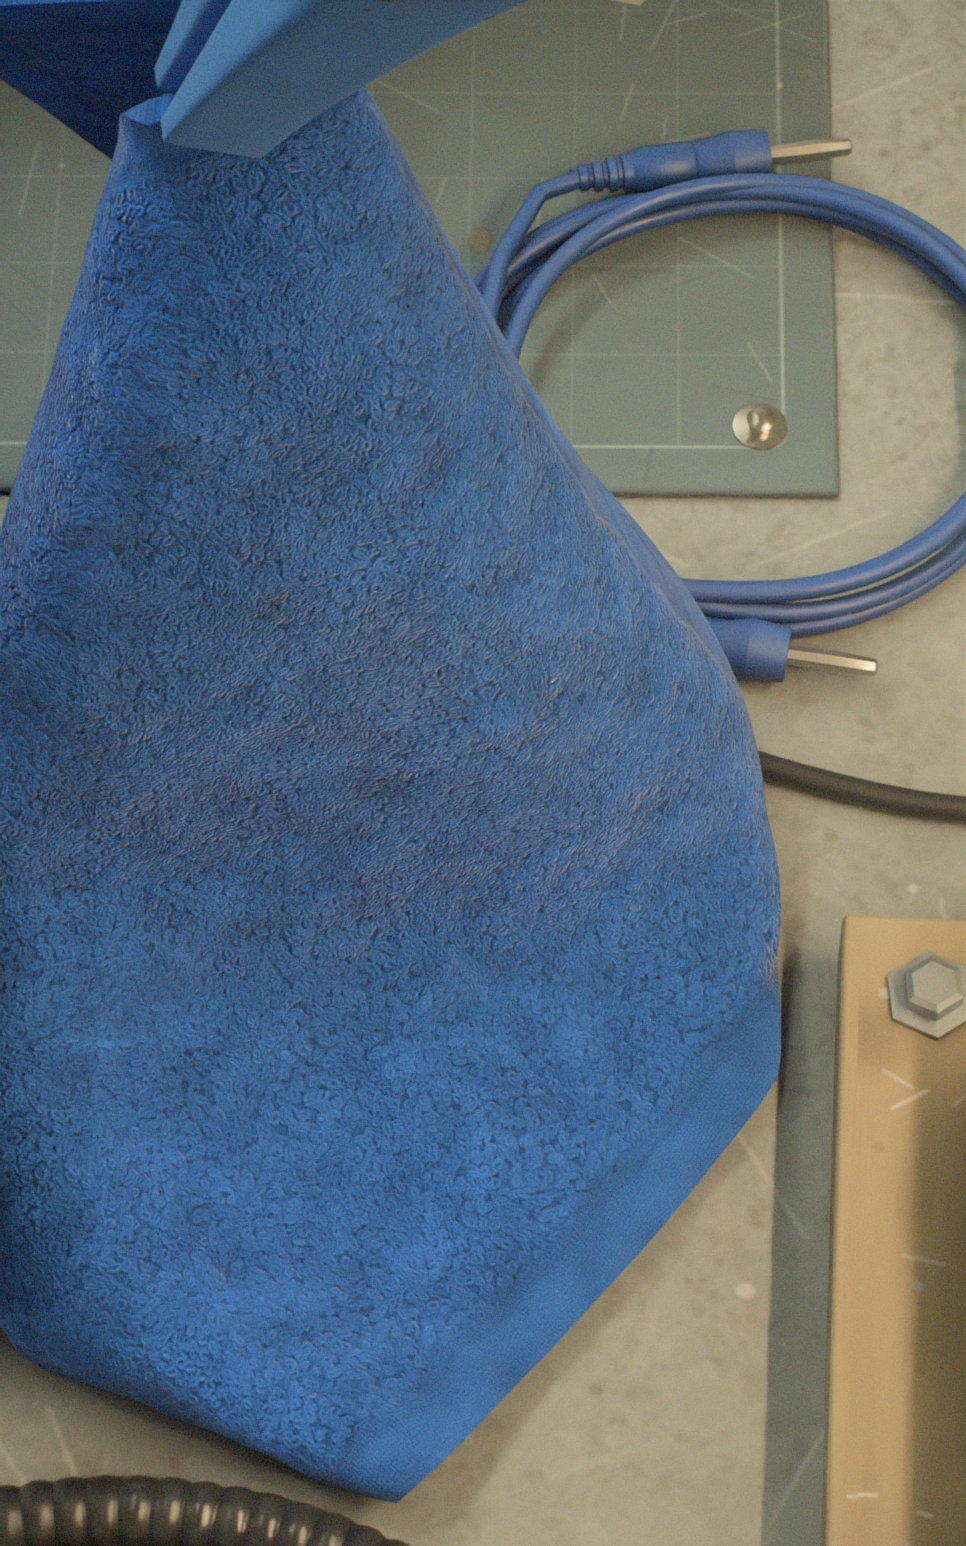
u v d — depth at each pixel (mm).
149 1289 685
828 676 768
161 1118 693
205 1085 697
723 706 712
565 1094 713
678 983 723
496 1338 700
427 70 833
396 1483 684
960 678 768
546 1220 707
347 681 648
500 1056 712
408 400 610
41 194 820
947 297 807
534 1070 713
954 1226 698
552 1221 707
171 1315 685
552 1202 707
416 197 595
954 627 773
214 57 544
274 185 576
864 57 835
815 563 780
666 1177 715
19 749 651
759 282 807
